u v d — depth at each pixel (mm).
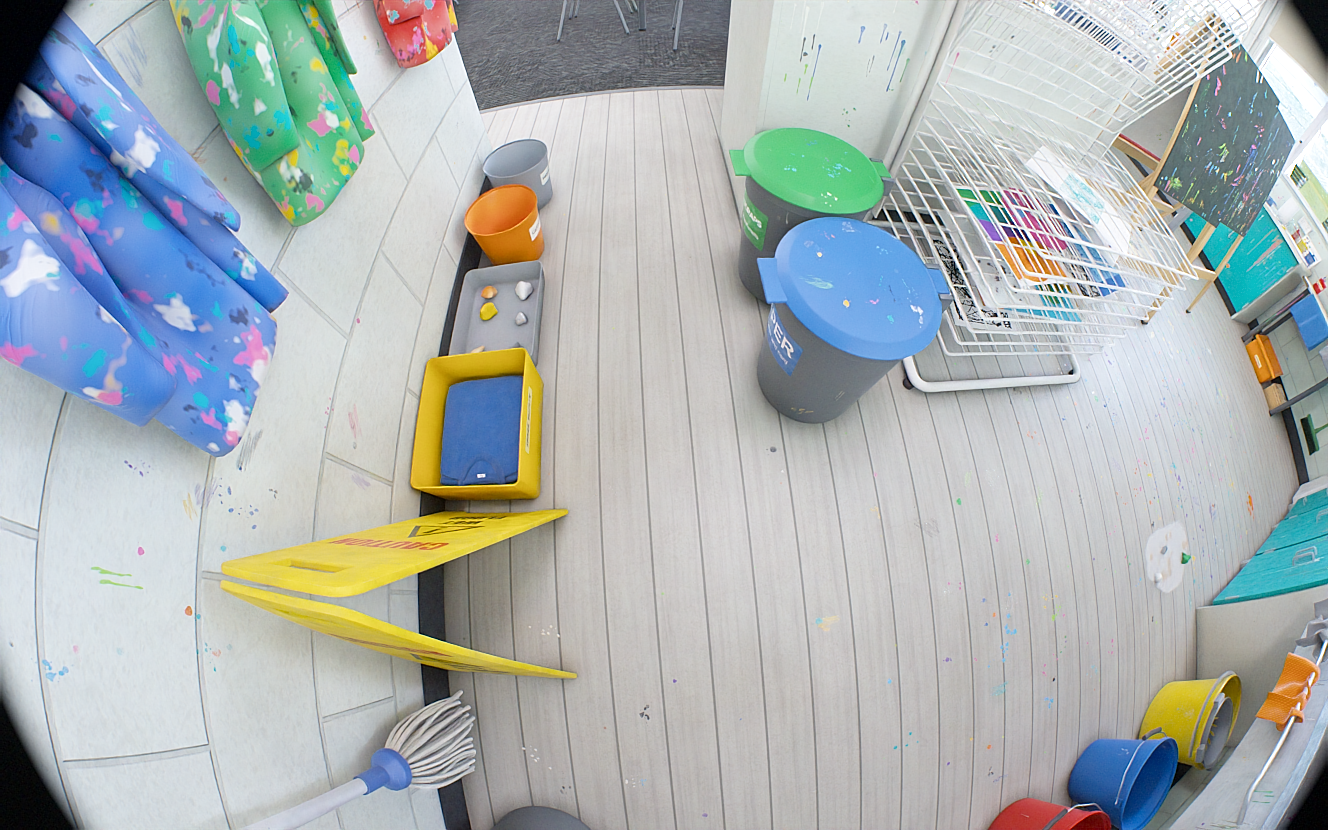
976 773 626
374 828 348
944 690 721
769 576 835
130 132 80
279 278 407
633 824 622
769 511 886
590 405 971
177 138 183
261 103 221
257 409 376
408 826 423
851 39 649
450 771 488
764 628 794
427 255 843
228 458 321
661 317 1060
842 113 840
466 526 627
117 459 164
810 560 846
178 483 242
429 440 834
